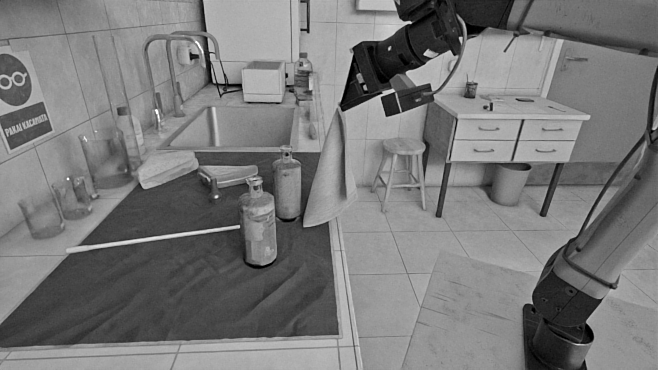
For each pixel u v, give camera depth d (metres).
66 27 0.810
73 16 0.834
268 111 1.533
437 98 2.415
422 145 2.435
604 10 0.339
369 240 2.168
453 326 0.557
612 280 0.408
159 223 0.691
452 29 0.436
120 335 0.456
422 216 2.446
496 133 2.154
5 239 0.633
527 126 2.148
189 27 1.646
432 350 0.516
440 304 0.598
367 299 1.723
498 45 2.430
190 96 1.657
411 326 1.583
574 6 0.352
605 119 2.727
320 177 0.650
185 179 0.870
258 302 0.514
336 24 2.303
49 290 0.523
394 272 1.908
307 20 2.196
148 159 0.846
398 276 1.880
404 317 1.629
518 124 2.138
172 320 0.480
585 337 0.474
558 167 2.327
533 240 2.226
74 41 0.837
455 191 2.810
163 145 1.073
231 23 1.774
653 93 0.376
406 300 1.725
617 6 0.332
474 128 2.130
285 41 1.827
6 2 0.650
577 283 0.427
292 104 1.598
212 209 0.745
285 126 1.567
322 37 2.332
